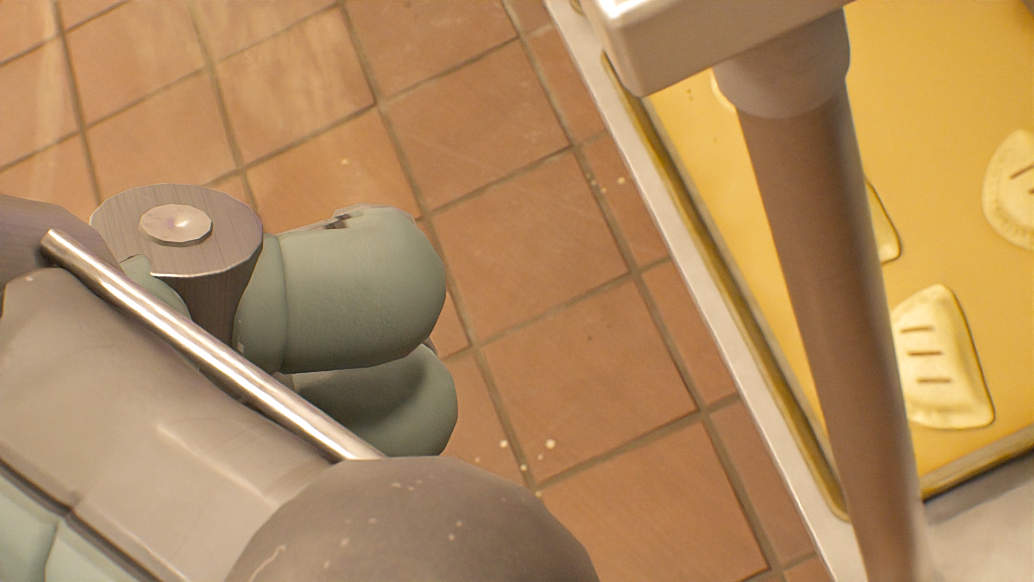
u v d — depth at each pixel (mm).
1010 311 1093
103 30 1855
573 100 1607
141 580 95
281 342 159
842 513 1034
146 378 103
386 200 1610
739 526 1334
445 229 1572
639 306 1467
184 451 100
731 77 551
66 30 1876
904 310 1112
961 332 1086
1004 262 1113
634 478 1384
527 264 1525
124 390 102
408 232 165
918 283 1124
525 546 95
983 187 1147
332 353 162
